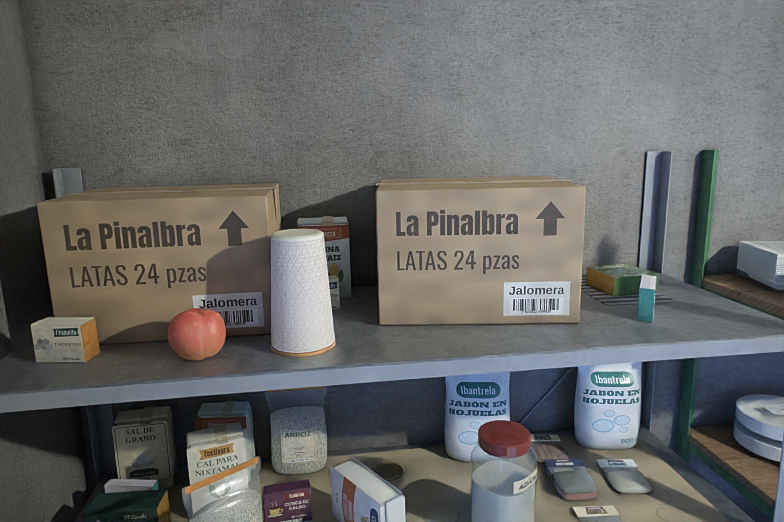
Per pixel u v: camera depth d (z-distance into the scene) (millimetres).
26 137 1073
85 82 1117
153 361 864
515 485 976
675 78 1275
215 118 1162
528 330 960
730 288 1258
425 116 1218
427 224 961
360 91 1189
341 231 1150
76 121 1129
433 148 1234
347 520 1059
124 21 1105
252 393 1292
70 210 892
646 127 1289
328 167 1212
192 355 841
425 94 1209
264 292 952
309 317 862
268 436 1318
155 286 928
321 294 871
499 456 983
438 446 1349
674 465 1257
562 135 1267
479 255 967
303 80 1170
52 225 891
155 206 906
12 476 972
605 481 1202
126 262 915
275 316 874
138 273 921
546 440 1350
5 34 1021
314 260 856
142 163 1161
